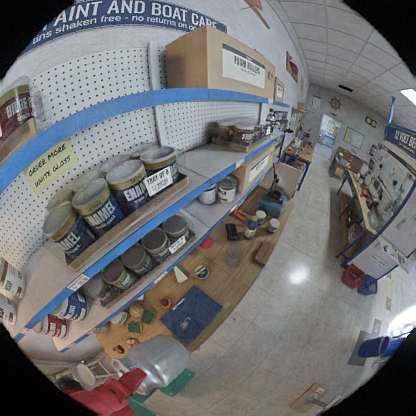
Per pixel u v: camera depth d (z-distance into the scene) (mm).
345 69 878
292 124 2585
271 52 717
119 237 278
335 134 5585
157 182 314
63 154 237
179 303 679
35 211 191
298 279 1463
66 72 104
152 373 174
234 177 791
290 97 1722
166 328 559
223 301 706
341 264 1423
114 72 227
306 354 611
